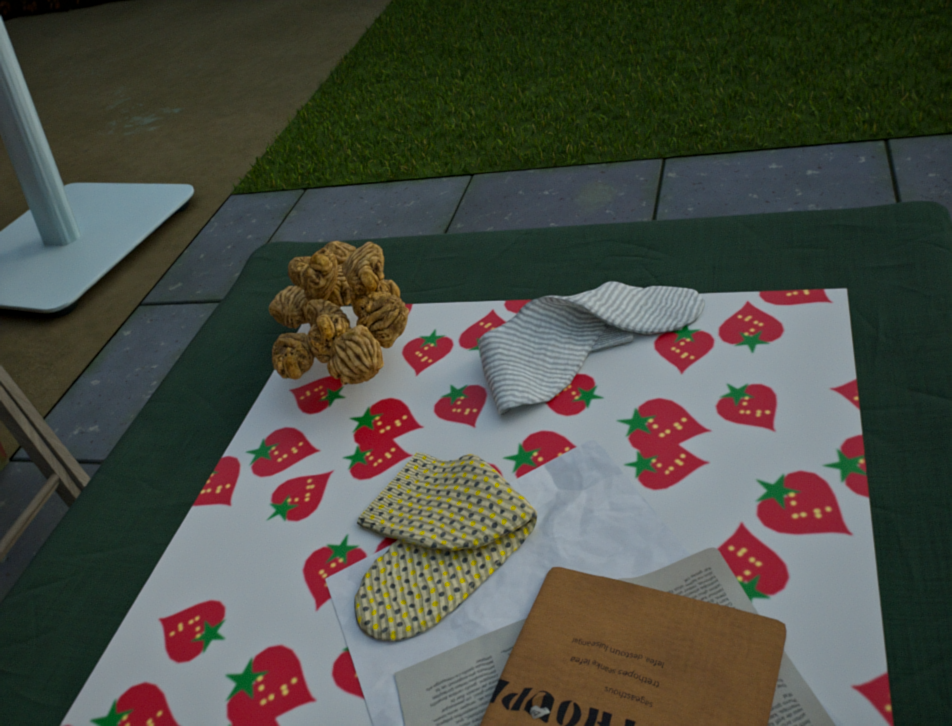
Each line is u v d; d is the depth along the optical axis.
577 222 2.538
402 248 0.961
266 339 0.895
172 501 0.740
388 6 4.537
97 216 3.204
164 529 0.716
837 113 2.682
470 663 0.558
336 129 3.415
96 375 2.491
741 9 3.421
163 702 0.588
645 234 0.876
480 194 2.794
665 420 0.683
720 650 0.522
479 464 0.663
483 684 0.544
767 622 0.529
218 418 0.813
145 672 0.610
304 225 2.904
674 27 3.481
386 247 0.970
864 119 2.592
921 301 0.716
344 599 0.619
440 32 4.052
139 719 0.582
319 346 0.766
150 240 3.070
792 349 0.712
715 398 0.689
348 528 0.671
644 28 3.520
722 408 0.679
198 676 0.598
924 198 2.257
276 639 0.607
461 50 3.813
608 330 0.775
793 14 3.320
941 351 0.668
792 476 0.615
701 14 3.510
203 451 0.781
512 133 3.078
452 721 0.530
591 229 0.904
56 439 1.926
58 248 3.069
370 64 3.934
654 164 2.694
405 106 3.436
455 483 0.662
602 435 0.686
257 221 2.999
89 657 0.633
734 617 0.536
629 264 0.852
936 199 2.243
